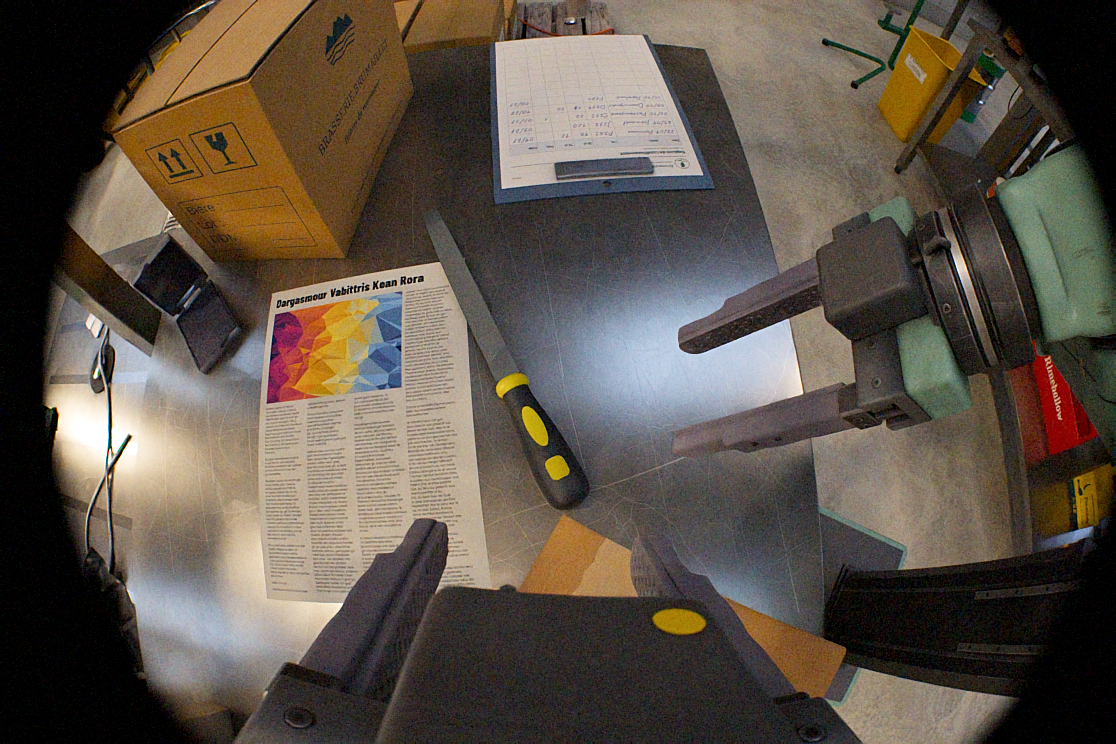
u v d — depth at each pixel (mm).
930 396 141
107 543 462
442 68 562
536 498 380
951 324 131
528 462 369
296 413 392
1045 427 1056
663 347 429
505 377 391
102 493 491
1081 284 91
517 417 379
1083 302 92
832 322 157
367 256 450
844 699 774
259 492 364
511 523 372
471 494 378
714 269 459
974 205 118
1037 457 1023
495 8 895
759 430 205
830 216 1509
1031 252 101
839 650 335
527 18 1682
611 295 444
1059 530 934
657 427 404
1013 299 108
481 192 481
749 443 215
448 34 850
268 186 336
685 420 407
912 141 1468
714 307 445
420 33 855
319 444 383
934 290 133
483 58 570
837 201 1539
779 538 374
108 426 528
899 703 952
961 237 124
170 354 403
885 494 1183
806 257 1438
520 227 466
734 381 421
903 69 1508
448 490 378
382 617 89
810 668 329
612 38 592
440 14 888
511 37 1348
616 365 421
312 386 401
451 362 415
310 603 334
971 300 123
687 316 440
